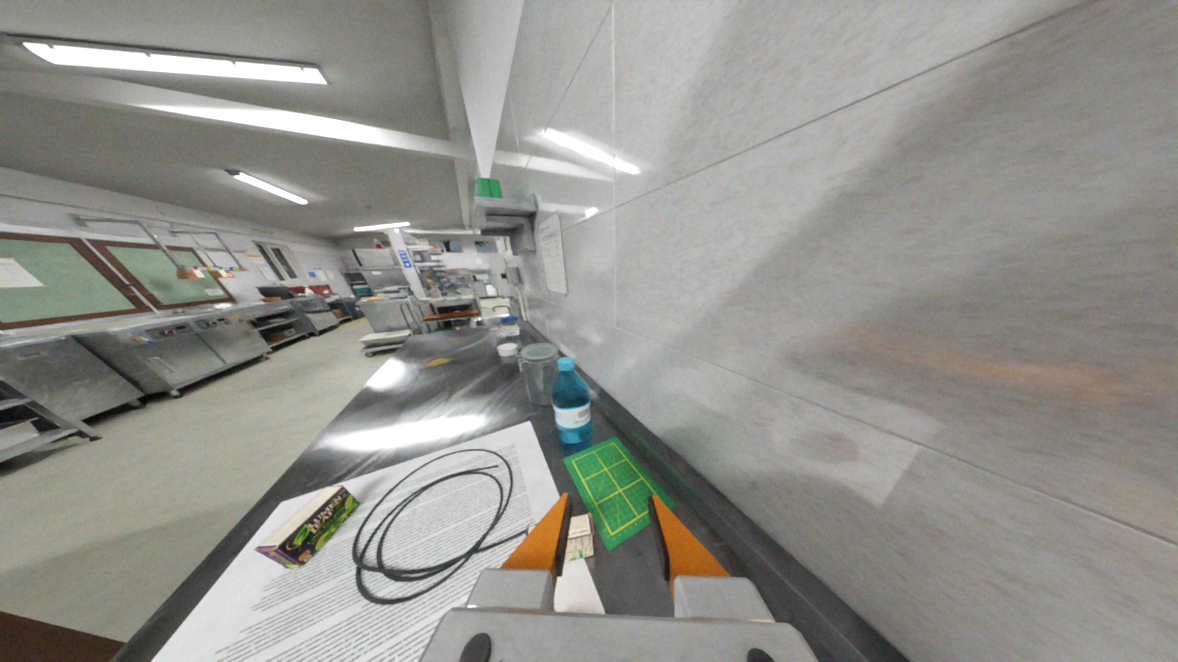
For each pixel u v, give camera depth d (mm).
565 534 88
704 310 287
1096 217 99
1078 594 125
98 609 744
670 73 247
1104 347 104
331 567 300
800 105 168
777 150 186
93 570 845
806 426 220
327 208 4127
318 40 1424
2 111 1488
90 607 749
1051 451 121
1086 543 119
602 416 584
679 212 282
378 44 1514
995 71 109
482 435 532
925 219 136
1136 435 103
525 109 621
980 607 155
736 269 239
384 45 1527
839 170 160
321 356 3007
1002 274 120
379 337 2938
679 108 248
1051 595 132
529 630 50
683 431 386
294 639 242
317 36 1401
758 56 181
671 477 394
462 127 2193
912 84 128
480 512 362
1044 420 120
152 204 2812
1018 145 109
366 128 1945
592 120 382
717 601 62
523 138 692
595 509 359
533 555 78
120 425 1699
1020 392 124
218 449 1425
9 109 1484
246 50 1404
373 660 227
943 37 118
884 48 133
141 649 239
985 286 125
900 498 176
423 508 371
